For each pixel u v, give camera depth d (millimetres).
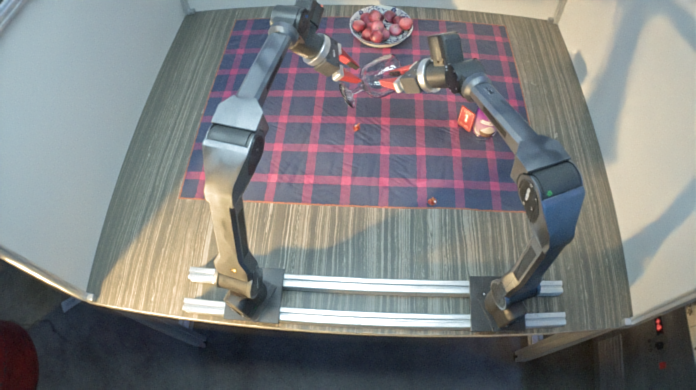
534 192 545
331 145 1134
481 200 1045
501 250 982
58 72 799
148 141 1164
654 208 832
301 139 1146
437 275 958
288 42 712
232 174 629
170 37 1353
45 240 792
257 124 632
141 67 1186
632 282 905
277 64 692
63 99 831
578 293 920
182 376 1603
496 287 768
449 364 1616
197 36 1378
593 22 1102
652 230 836
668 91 764
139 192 1083
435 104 1194
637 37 871
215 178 635
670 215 766
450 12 1399
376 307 928
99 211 1019
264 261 985
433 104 1194
